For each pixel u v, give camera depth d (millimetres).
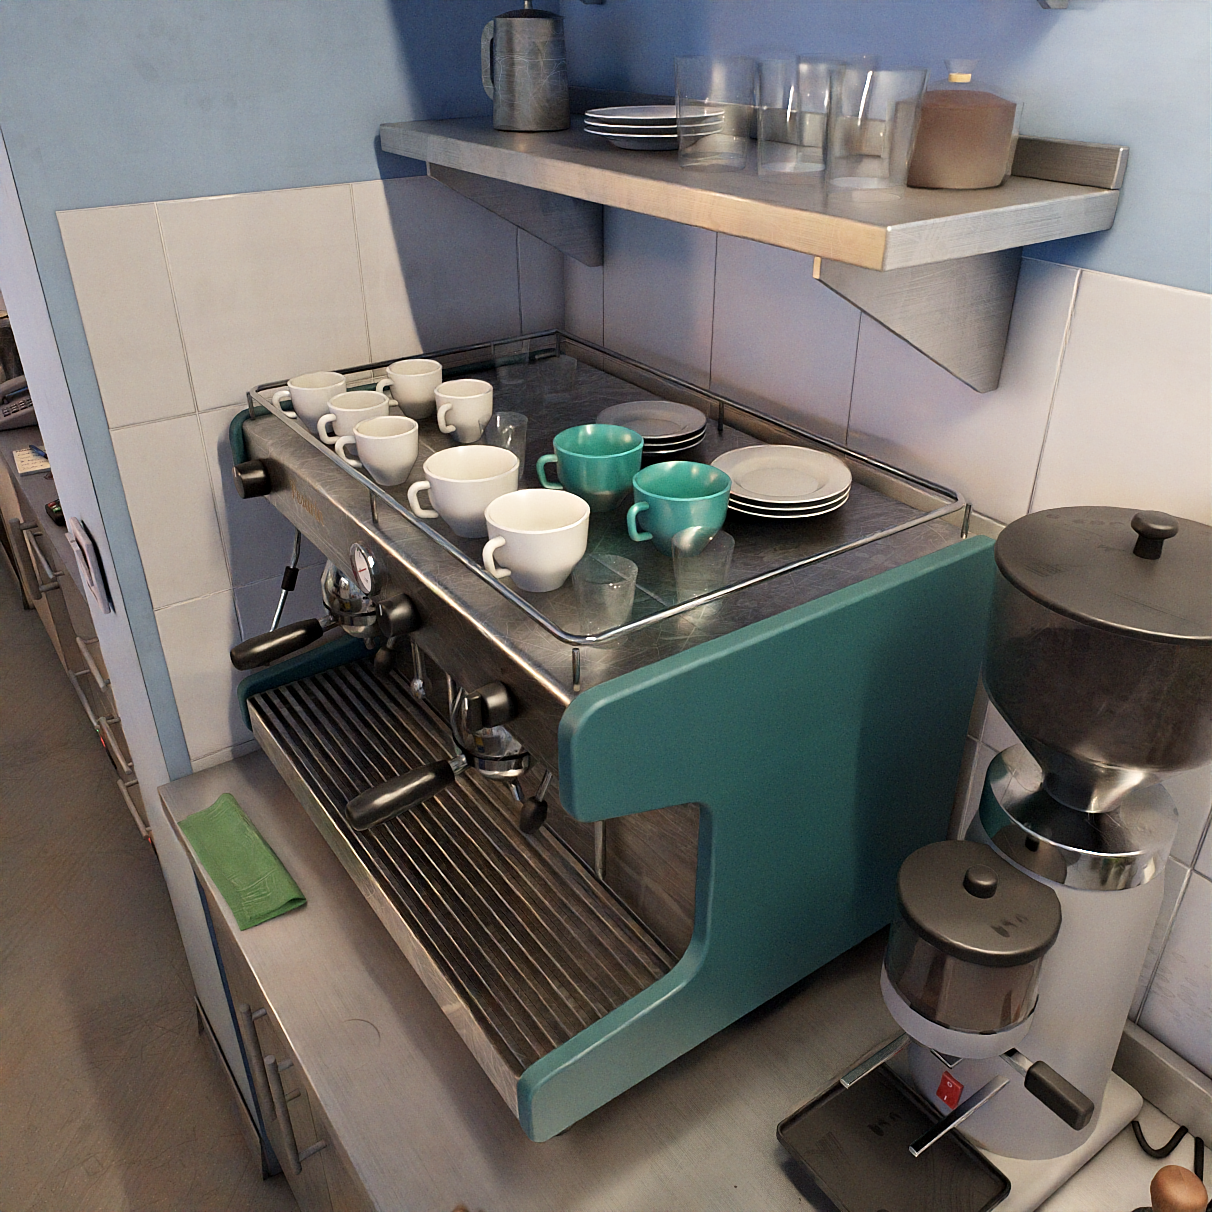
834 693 900
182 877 1697
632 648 809
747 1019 1115
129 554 1302
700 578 872
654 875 1011
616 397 1311
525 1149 990
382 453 1046
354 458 1142
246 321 1265
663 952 1020
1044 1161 947
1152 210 812
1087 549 756
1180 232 800
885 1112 986
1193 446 833
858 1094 1002
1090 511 824
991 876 805
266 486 1219
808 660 859
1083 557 747
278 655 1164
